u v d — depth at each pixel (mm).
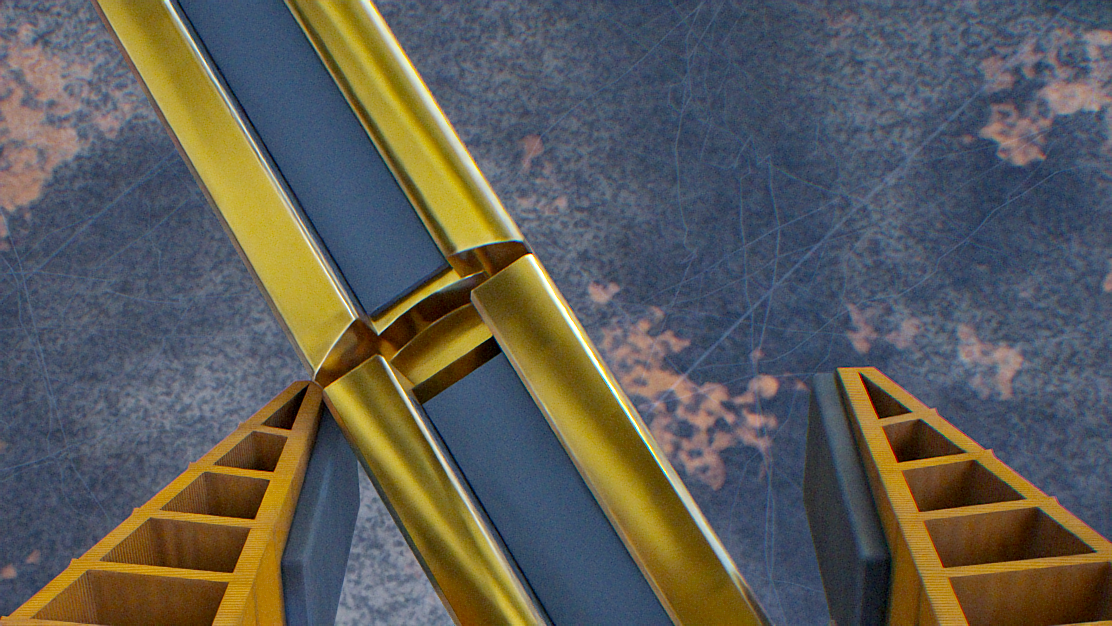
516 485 143
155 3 155
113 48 290
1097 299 260
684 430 259
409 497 141
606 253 270
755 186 271
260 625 124
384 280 149
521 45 284
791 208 269
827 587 144
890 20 279
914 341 260
